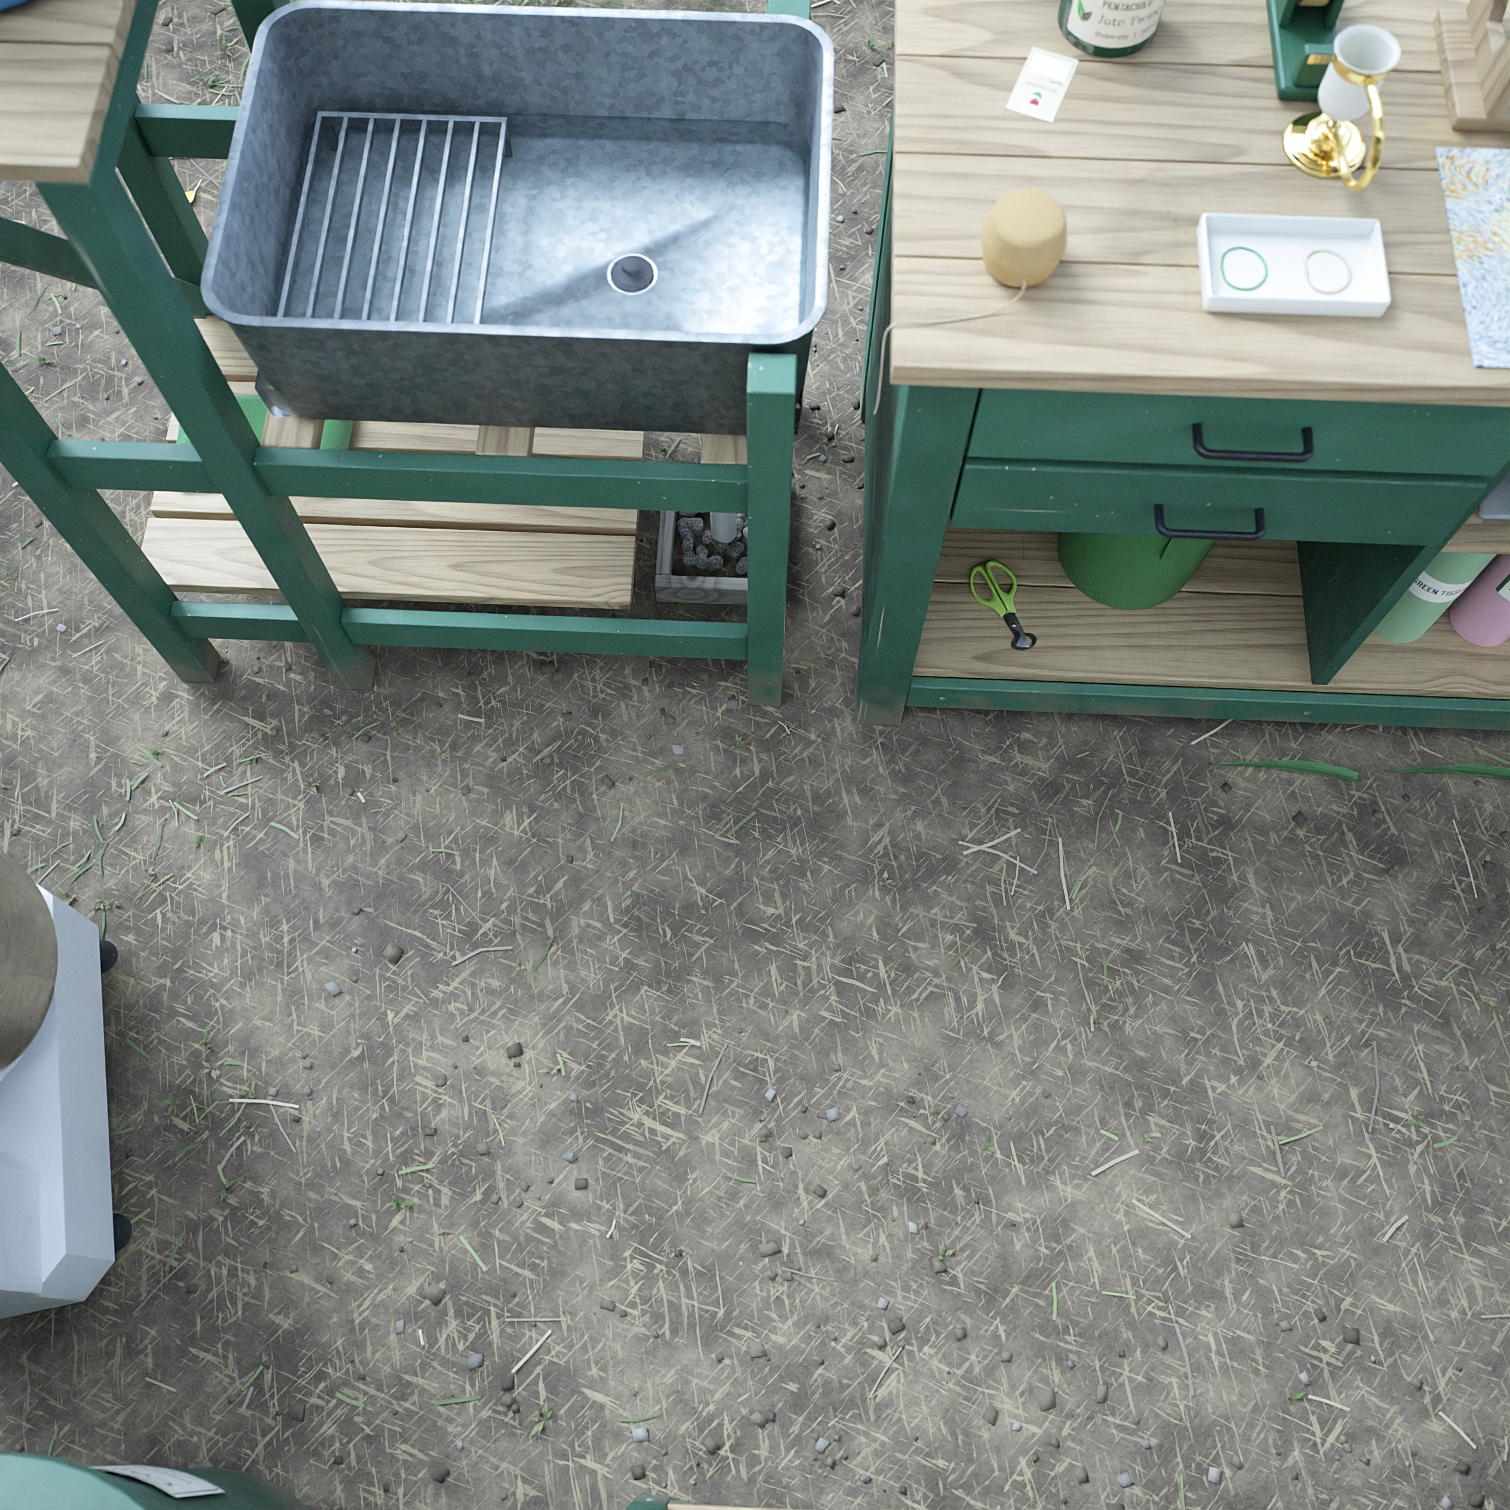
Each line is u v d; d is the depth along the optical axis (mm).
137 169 1993
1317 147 1491
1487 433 1503
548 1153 2020
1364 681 2103
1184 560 2003
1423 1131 2028
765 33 1725
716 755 2236
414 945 2128
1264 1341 1929
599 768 2229
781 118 1831
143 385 2487
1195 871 2166
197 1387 1912
